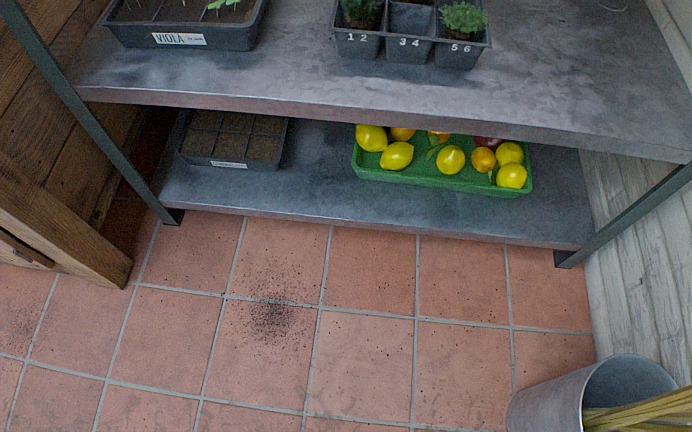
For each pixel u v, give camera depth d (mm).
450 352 777
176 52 534
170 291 821
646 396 520
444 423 715
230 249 870
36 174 550
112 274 767
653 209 652
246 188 804
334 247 878
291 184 811
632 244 700
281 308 811
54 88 507
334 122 892
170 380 737
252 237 884
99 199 762
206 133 819
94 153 681
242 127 826
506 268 866
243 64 524
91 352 755
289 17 573
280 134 820
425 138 871
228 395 729
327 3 591
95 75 513
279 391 736
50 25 529
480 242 892
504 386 747
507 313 816
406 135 830
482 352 778
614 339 715
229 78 511
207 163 809
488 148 810
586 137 490
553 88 519
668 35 621
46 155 565
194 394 728
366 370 758
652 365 485
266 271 847
